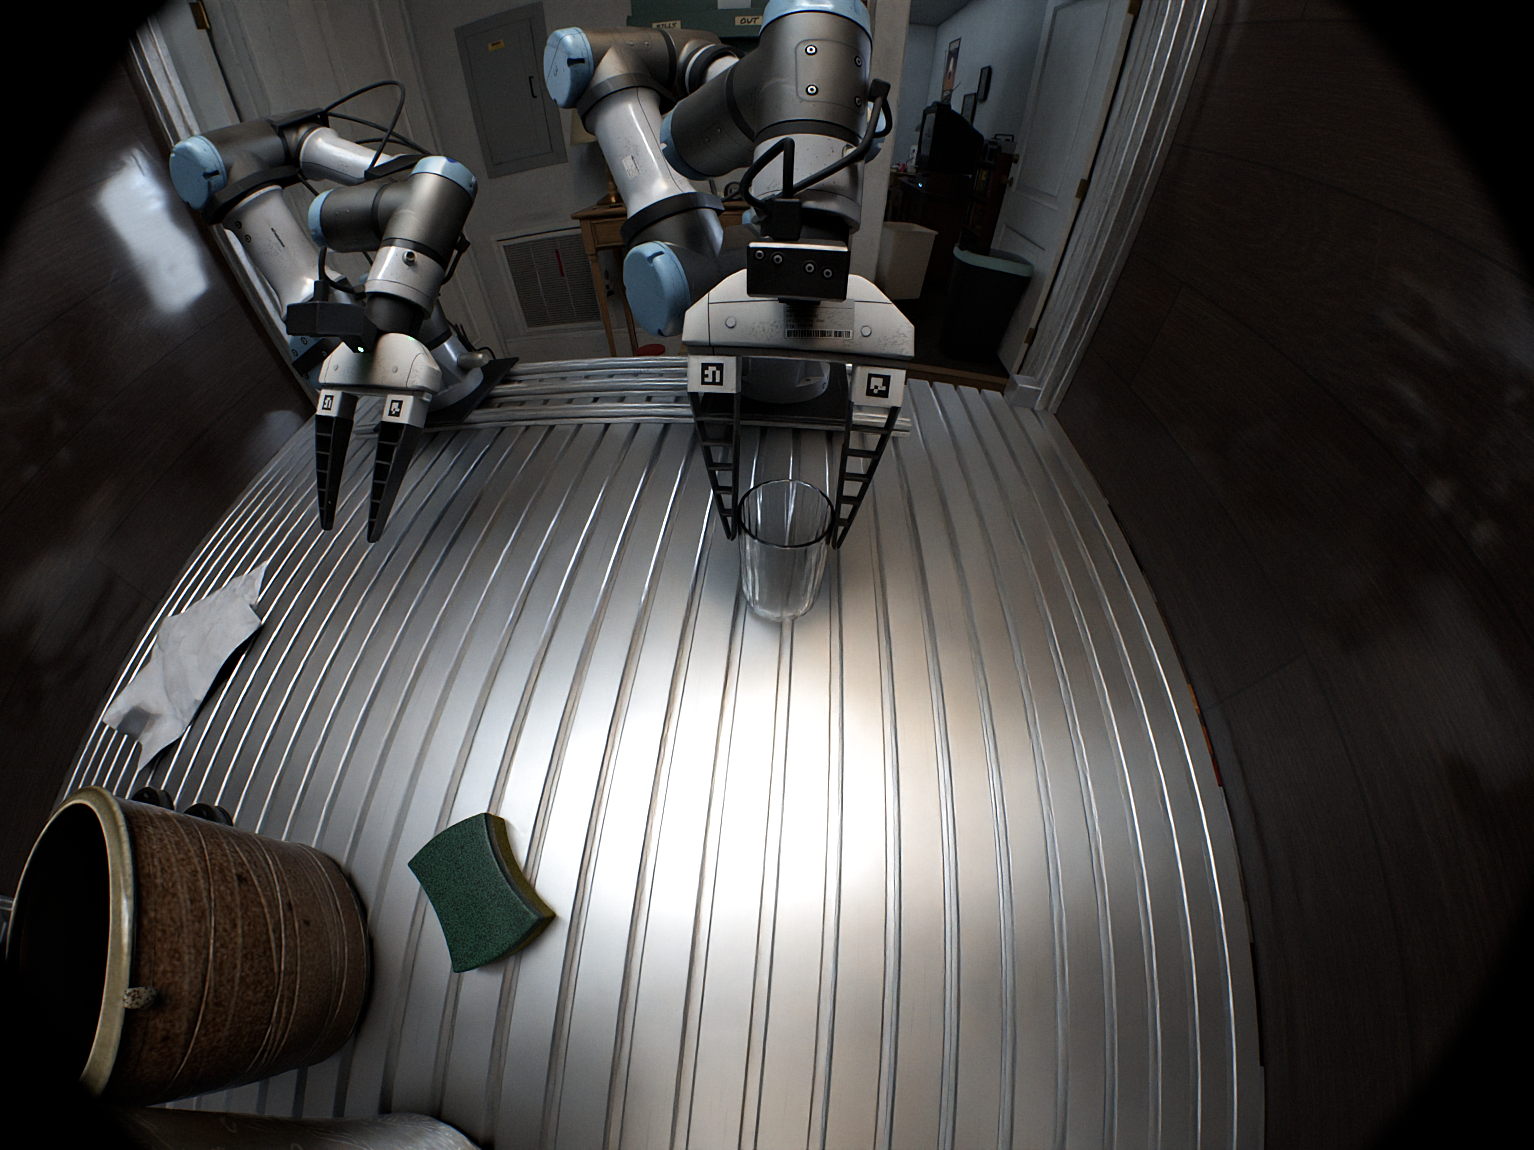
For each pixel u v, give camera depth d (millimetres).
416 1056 161
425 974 194
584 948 219
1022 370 2020
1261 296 212
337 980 156
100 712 250
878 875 249
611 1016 195
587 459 487
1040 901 230
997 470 480
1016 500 450
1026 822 263
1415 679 116
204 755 253
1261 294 211
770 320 223
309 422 601
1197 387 304
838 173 172
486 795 271
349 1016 154
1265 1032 137
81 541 234
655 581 396
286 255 257
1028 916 226
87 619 246
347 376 263
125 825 84
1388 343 118
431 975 195
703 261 325
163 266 259
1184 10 137
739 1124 159
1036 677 328
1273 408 224
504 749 292
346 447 293
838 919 234
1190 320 297
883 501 442
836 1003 203
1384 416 132
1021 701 316
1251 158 172
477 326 1795
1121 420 425
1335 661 175
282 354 513
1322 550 190
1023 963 208
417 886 228
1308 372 186
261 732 276
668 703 319
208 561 401
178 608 352
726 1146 151
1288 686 213
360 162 256
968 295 1847
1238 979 169
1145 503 392
